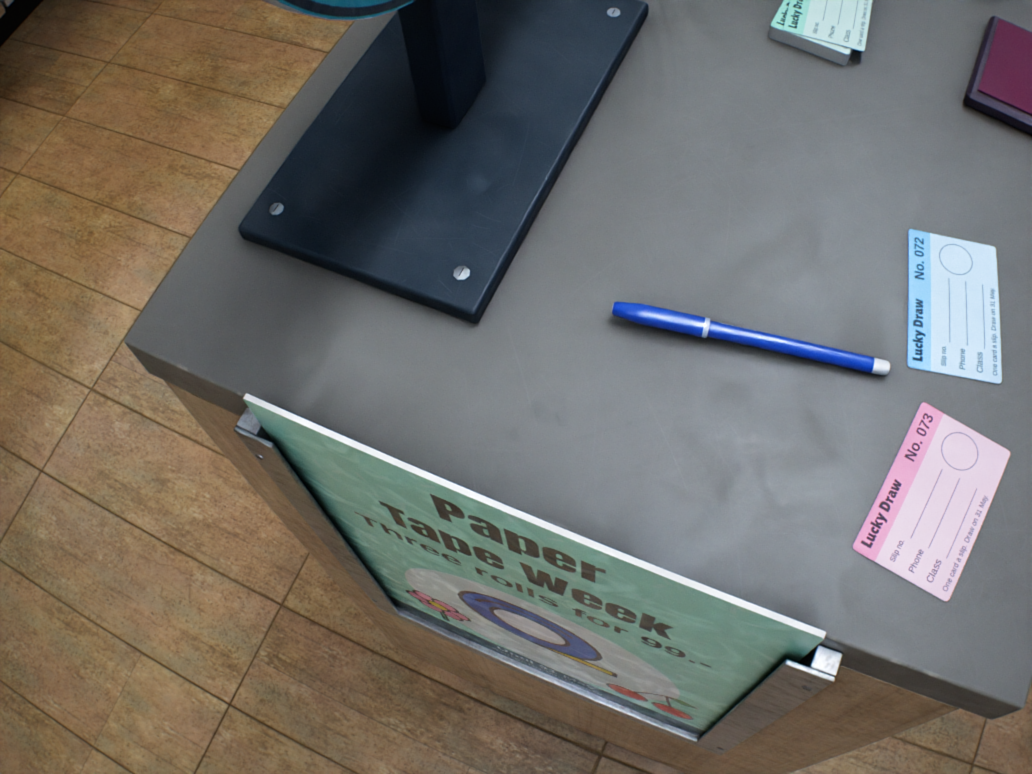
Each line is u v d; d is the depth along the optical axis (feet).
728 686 1.783
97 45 6.426
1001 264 1.628
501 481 1.497
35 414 4.989
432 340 1.622
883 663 1.345
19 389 5.073
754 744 2.419
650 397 1.548
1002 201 1.695
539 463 1.507
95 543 4.611
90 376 5.080
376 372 1.600
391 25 1.943
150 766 4.069
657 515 1.455
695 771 3.506
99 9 6.639
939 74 1.857
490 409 1.556
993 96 1.767
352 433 1.550
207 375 1.618
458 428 1.544
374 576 2.420
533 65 1.858
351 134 1.801
